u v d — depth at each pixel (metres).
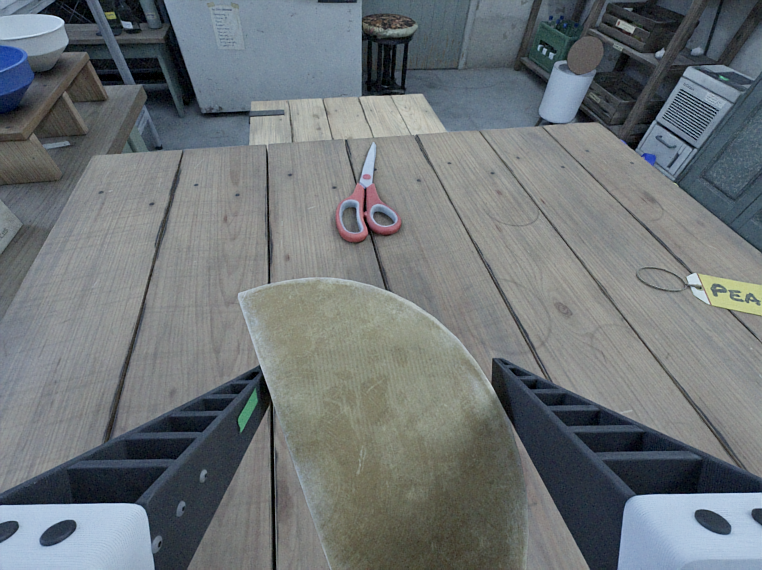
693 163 1.819
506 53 3.083
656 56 1.986
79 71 0.651
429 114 1.272
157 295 0.347
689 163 1.914
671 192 0.504
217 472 0.090
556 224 0.446
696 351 0.335
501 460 0.112
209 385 0.291
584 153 0.563
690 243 0.435
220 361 0.305
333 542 0.103
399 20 2.338
